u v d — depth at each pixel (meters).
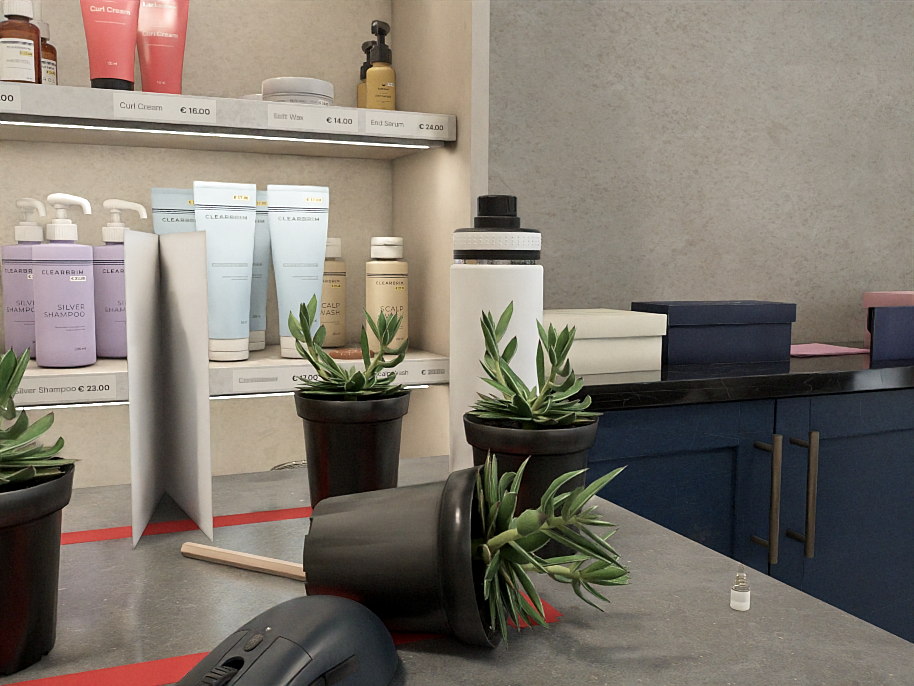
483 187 0.979
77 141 1.042
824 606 0.488
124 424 1.116
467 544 0.399
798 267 1.563
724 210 1.488
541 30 1.325
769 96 1.504
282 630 0.357
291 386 0.952
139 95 0.866
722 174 1.480
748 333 1.264
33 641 0.410
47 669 0.408
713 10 1.443
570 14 1.341
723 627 0.459
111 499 0.693
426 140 1.004
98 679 0.398
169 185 1.111
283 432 1.197
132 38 0.937
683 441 1.104
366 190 1.212
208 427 0.588
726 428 1.129
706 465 1.130
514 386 0.580
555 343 0.532
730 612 0.479
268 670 0.337
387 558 0.415
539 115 1.336
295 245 1.013
